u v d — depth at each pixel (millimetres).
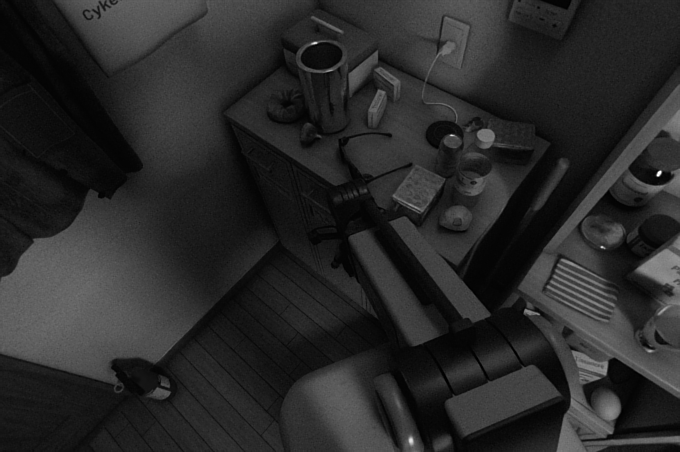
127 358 1450
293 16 1160
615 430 1010
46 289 1024
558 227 849
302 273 1821
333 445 497
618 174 596
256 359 1651
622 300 775
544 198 787
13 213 797
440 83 1117
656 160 747
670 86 564
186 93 1025
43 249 956
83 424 1492
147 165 1055
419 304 435
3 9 607
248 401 1574
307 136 1011
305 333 1688
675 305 684
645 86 778
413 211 872
